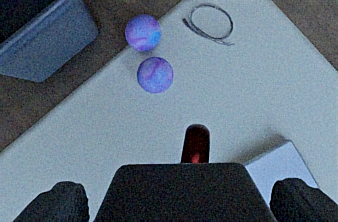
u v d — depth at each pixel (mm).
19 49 237
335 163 342
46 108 359
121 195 65
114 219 56
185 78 356
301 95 350
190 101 353
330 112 347
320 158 343
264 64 354
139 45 333
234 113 351
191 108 352
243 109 351
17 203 351
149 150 351
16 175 354
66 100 359
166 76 325
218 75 355
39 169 353
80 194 147
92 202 349
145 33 326
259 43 356
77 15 282
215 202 62
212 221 55
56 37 291
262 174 327
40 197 130
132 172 77
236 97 352
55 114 358
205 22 360
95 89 359
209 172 76
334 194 340
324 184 341
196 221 55
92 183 350
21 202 351
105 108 357
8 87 363
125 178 73
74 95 359
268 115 349
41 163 354
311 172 343
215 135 349
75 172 352
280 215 144
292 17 357
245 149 347
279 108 349
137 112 355
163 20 362
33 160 355
